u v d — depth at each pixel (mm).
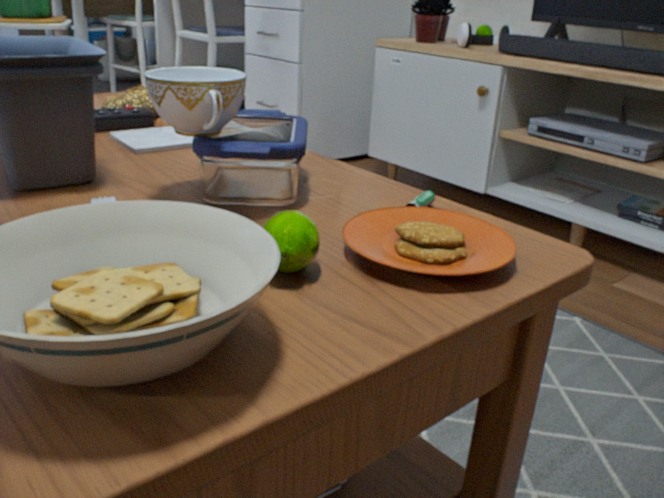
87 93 614
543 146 1651
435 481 678
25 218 398
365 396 366
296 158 597
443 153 1888
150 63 4332
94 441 294
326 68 2186
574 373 1122
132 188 653
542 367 587
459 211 636
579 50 1525
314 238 462
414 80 1915
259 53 2270
